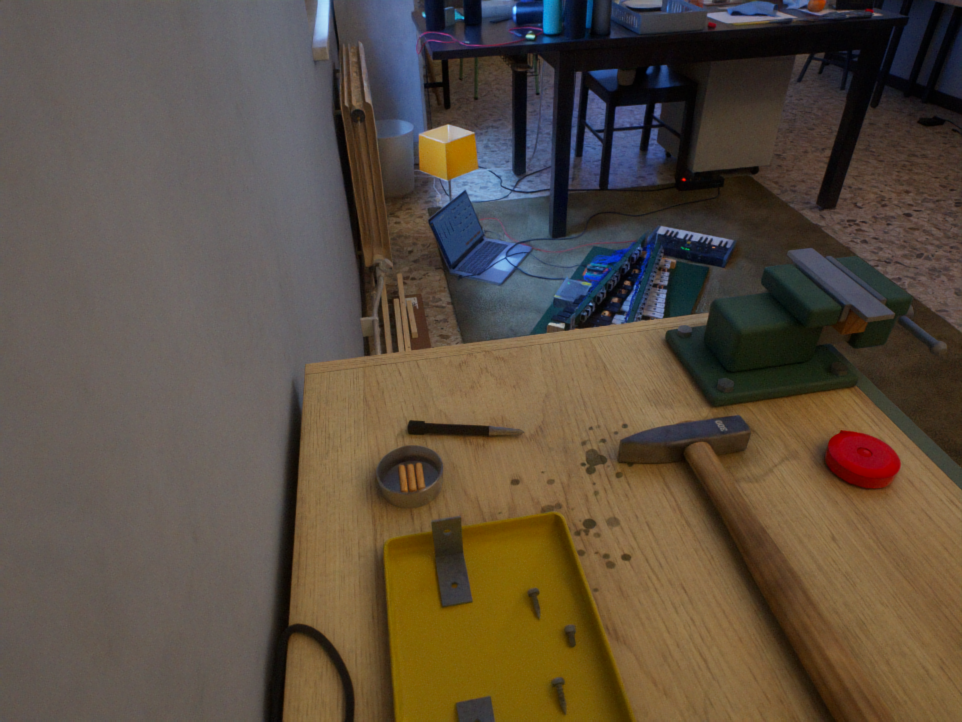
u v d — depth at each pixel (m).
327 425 0.573
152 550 0.261
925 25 4.055
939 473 0.508
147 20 0.341
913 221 2.784
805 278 0.589
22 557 0.176
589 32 2.354
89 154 0.250
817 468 0.516
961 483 0.501
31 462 0.186
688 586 0.436
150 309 0.292
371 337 2.216
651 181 3.215
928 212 2.848
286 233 0.731
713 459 0.500
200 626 0.303
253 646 0.386
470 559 0.454
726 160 3.129
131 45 0.312
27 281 0.196
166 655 0.261
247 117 0.587
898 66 4.299
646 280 2.248
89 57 0.262
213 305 0.396
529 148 3.641
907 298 0.560
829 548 0.456
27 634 0.174
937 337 2.097
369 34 3.197
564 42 2.274
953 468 0.514
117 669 0.220
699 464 0.499
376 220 2.214
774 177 3.209
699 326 0.656
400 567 0.451
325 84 1.835
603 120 3.994
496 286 2.438
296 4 1.241
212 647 0.316
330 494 0.509
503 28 2.489
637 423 0.563
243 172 0.538
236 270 0.468
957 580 0.433
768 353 0.584
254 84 0.648
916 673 0.385
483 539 0.467
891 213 2.851
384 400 0.598
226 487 0.373
